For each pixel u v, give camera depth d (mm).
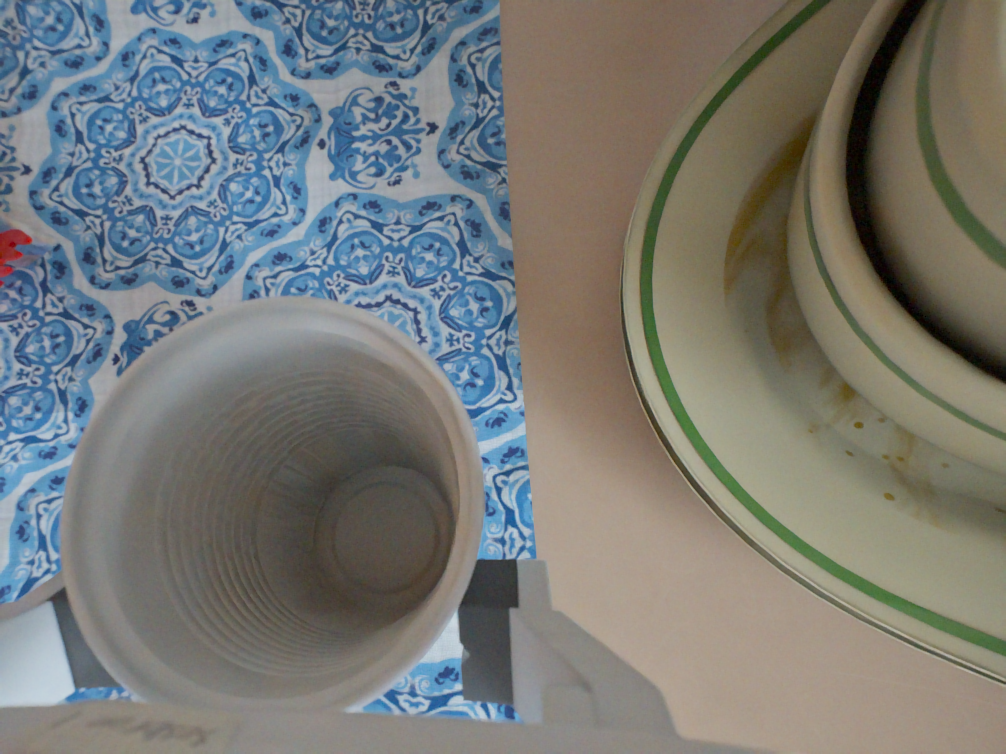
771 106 178
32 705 68
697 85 210
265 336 110
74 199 240
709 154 177
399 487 191
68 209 239
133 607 103
